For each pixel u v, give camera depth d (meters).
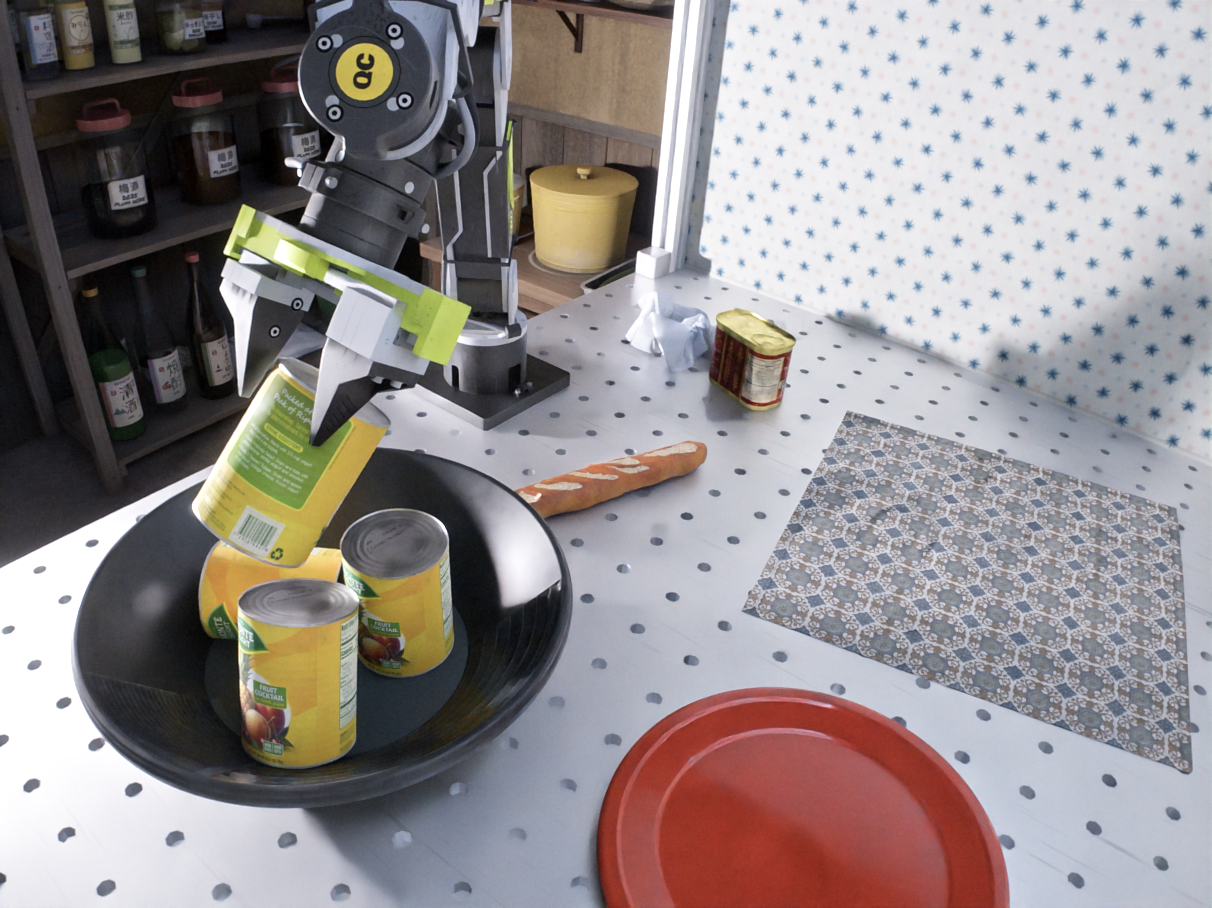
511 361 0.937
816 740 0.594
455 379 0.954
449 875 0.501
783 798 0.552
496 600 0.664
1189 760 0.597
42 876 0.465
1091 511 0.867
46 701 0.573
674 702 0.628
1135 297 0.946
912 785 0.563
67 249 1.784
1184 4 0.786
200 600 0.596
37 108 1.829
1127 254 0.933
